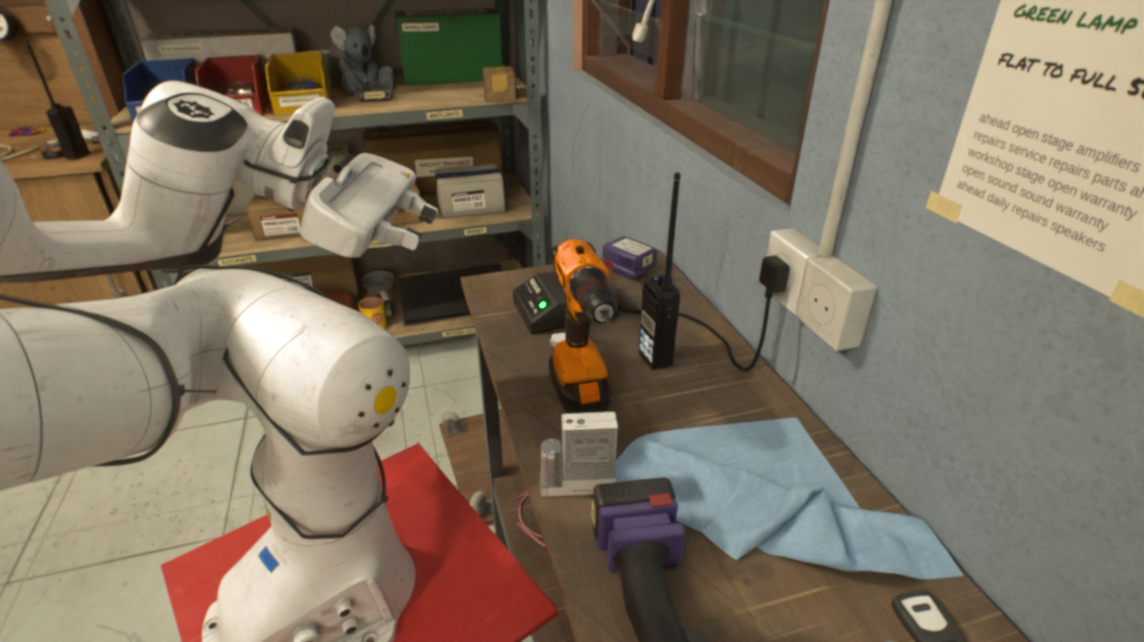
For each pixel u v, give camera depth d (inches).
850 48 29.42
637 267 47.15
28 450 14.59
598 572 27.17
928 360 27.83
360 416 19.17
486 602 28.43
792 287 34.15
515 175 101.61
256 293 21.05
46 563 65.47
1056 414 22.59
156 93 27.29
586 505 30.24
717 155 44.39
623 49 68.20
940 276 26.52
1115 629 21.76
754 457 32.72
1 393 14.02
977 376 25.53
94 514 70.78
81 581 63.68
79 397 15.22
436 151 91.91
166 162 24.45
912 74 26.29
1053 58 20.75
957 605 25.80
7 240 19.76
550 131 82.74
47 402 14.69
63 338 15.37
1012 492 24.81
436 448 79.25
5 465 14.38
